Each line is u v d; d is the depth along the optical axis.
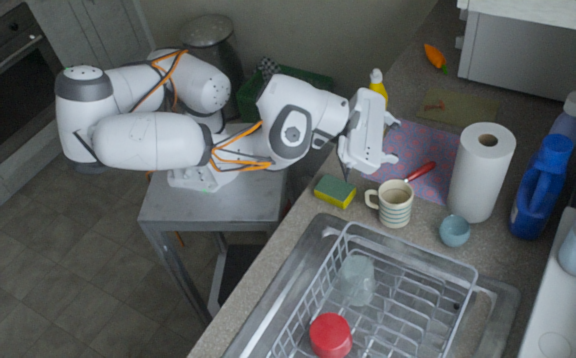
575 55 1.292
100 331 2.145
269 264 1.197
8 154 2.540
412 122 1.444
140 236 2.452
